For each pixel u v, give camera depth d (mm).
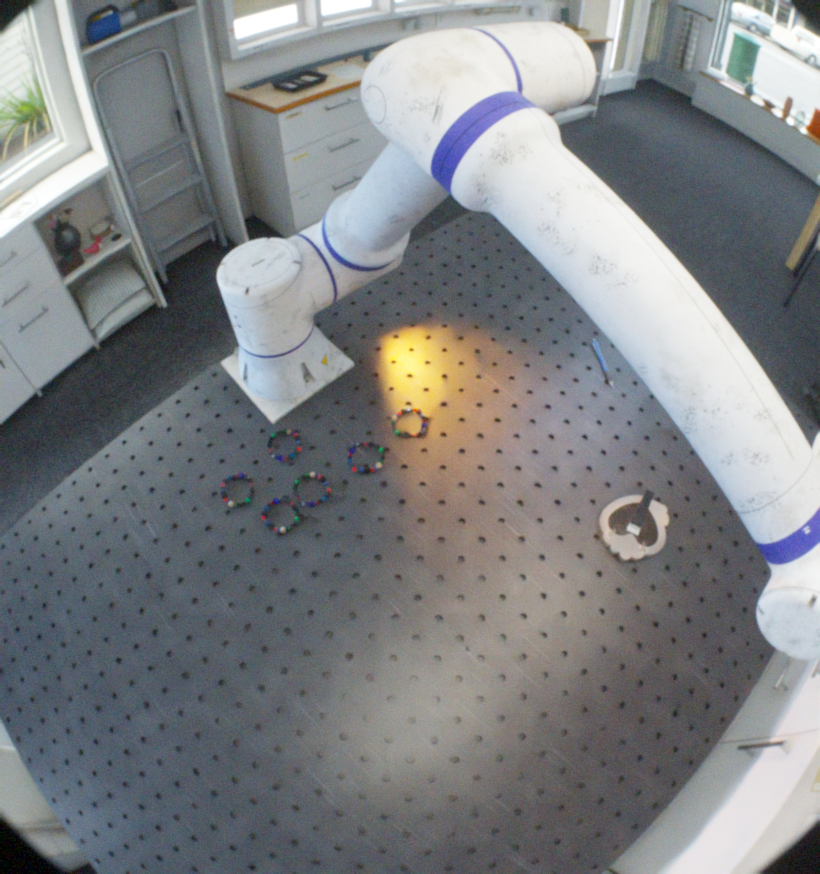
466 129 350
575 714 745
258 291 844
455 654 811
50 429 1907
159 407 1072
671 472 990
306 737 728
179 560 889
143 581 862
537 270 1303
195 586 864
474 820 648
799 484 308
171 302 2292
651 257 335
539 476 989
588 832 619
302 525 935
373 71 374
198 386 1102
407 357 1141
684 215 2765
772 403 319
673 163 3171
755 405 317
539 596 863
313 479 985
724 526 921
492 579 882
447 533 929
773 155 3661
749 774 650
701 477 982
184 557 893
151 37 1483
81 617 811
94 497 951
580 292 371
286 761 702
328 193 2361
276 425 1048
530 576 884
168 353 2119
